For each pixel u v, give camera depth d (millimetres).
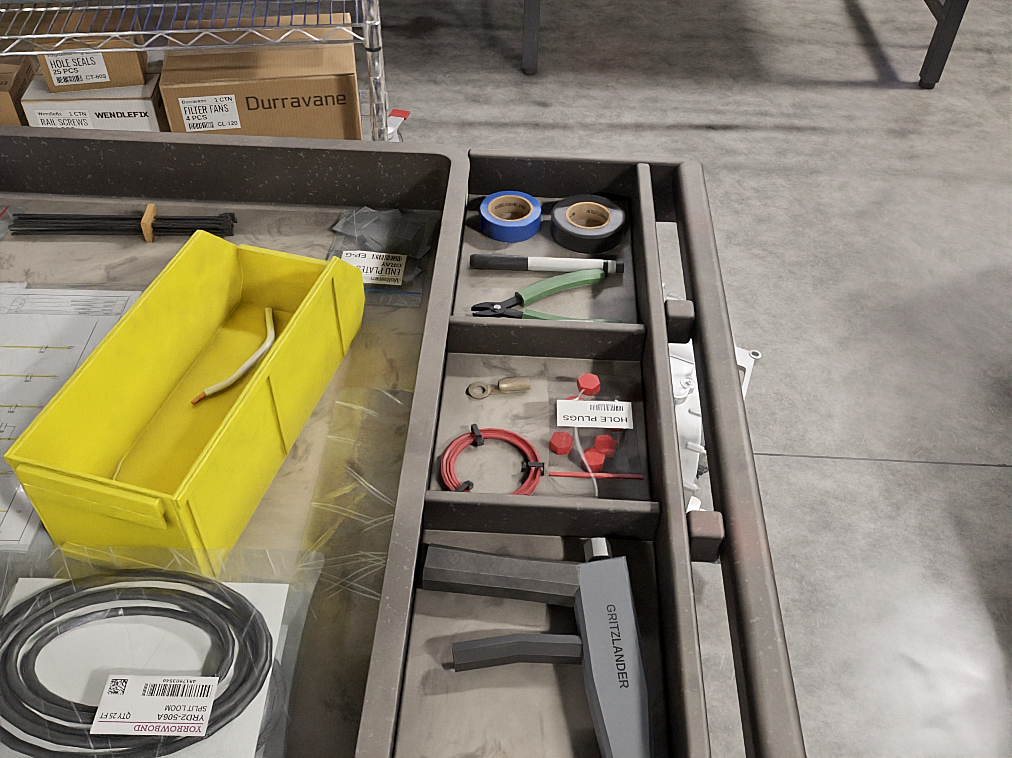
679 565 580
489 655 566
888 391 1873
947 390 1878
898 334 1992
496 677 575
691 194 860
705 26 2997
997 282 2119
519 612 606
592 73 2768
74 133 915
